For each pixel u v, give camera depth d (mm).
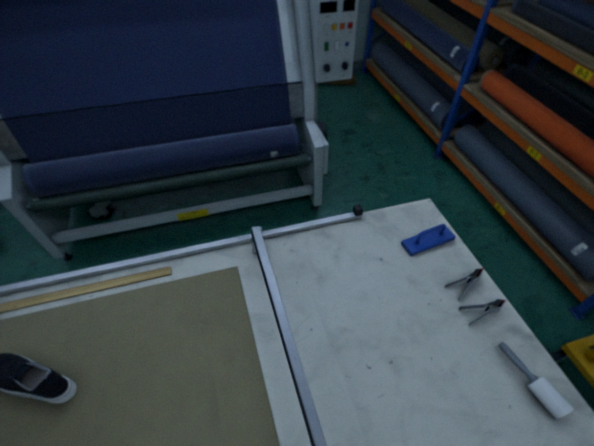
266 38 1878
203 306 1081
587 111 2054
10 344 992
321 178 2316
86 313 1058
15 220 2465
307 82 1989
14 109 1718
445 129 2831
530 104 2125
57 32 1629
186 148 1943
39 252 2294
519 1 2040
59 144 1866
